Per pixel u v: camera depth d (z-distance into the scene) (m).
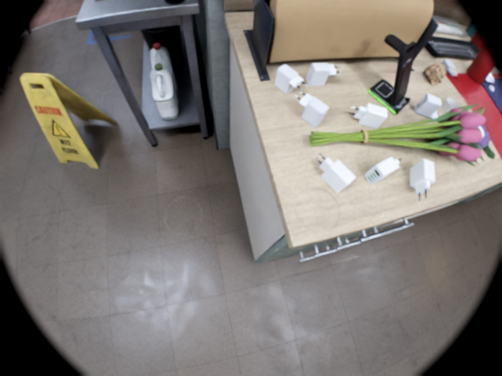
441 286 1.262
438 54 0.710
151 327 1.073
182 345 1.052
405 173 0.506
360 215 0.453
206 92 1.726
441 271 1.303
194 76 1.086
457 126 0.458
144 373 0.974
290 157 0.498
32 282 1.079
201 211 1.356
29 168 1.367
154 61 1.282
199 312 1.126
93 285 1.125
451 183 0.506
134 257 1.212
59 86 1.057
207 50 1.065
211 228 1.318
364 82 0.625
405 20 0.543
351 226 0.442
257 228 0.912
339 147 0.520
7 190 1.283
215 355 1.045
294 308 1.171
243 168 1.024
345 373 1.041
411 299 1.222
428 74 0.653
